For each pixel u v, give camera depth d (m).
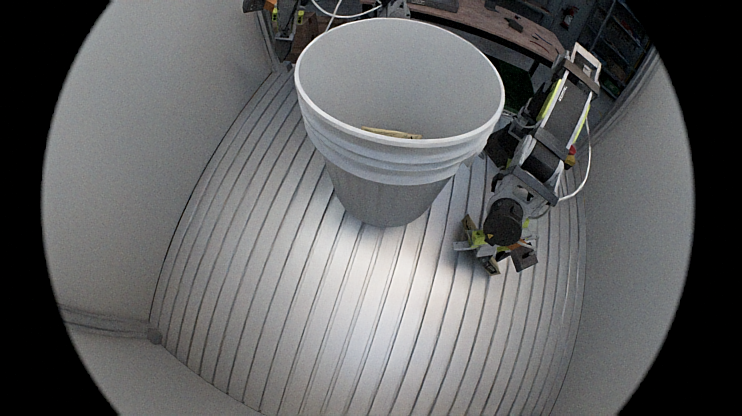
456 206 0.597
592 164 0.585
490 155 0.650
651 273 0.231
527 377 0.416
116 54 0.195
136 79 0.289
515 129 0.597
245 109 0.726
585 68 0.270
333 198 0.603
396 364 0.454
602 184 0.520
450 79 0.417
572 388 0.334
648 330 0.166
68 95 0.103
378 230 0.572
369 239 0.564
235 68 0.609
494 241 0.340
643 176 0.318
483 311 0.497
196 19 0.367
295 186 0.614
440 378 0.437
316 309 0.500
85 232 0.232
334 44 0.360
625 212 0.391
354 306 0.505
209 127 0.603
